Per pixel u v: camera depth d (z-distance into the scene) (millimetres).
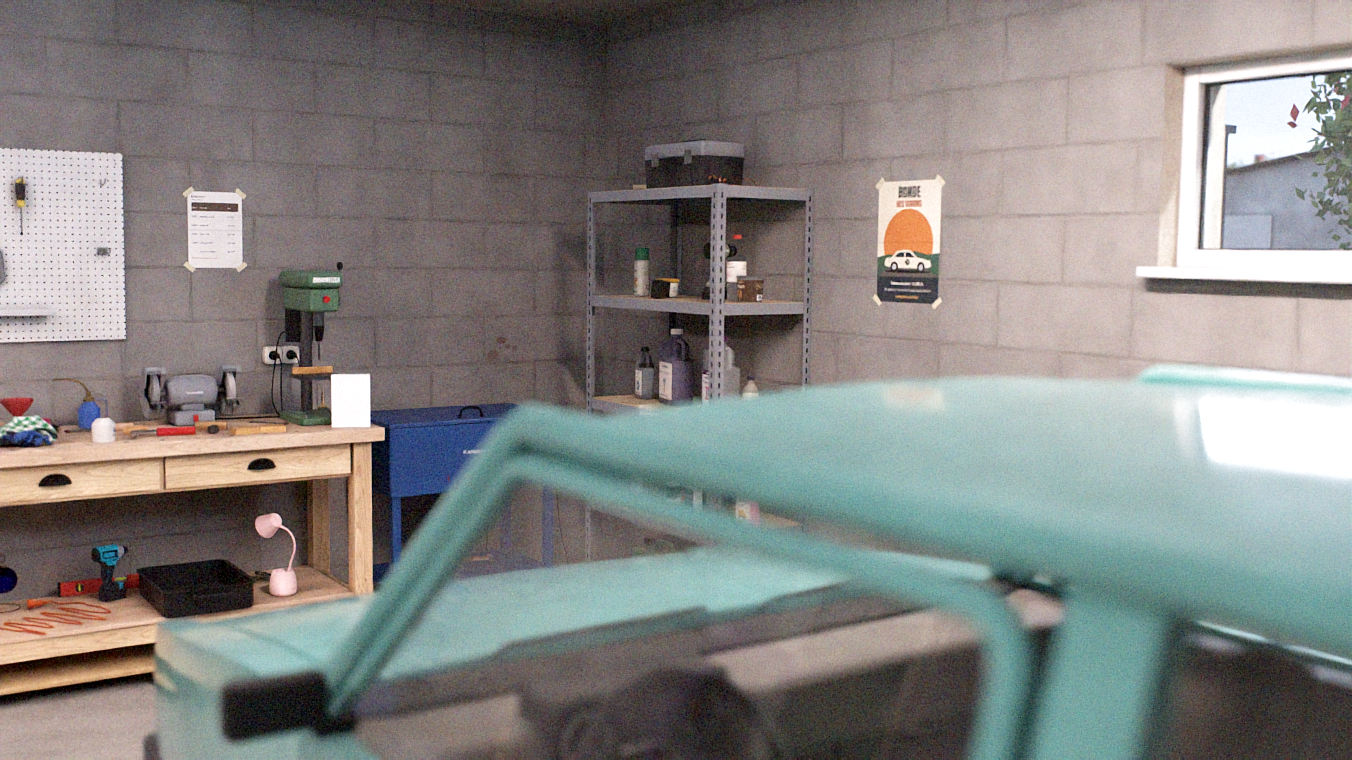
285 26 5241
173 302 5082
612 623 2223
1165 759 858
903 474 1157
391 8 5487
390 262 5576
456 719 1864
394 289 5596
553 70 5944
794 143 5010
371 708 1875
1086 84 3893
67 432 4628
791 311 4911
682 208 5638
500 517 5908
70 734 4141
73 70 4810
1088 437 1269
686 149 5006
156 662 2697
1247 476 1069
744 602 2405
